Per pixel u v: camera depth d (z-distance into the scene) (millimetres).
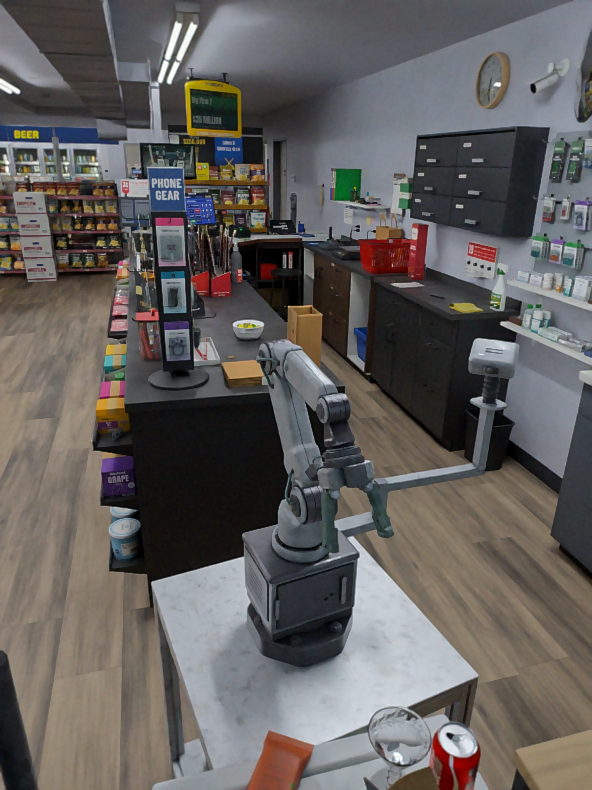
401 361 4053
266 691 1106
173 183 1776
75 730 1815
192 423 1963
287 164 8219
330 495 927
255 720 1048
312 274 6186
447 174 3668
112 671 2027
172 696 1507
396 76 4675
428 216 3954
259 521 2186
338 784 838
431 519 2932
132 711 1881
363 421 4041
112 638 2167
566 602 2387
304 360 1039
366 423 4011
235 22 3335
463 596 2410
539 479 3327
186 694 1138
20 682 1978
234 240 5773
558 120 2949
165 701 1495
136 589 2417
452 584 2478
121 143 12936
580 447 2431
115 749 1758
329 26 3391
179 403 1908
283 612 1132
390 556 2649
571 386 3018
